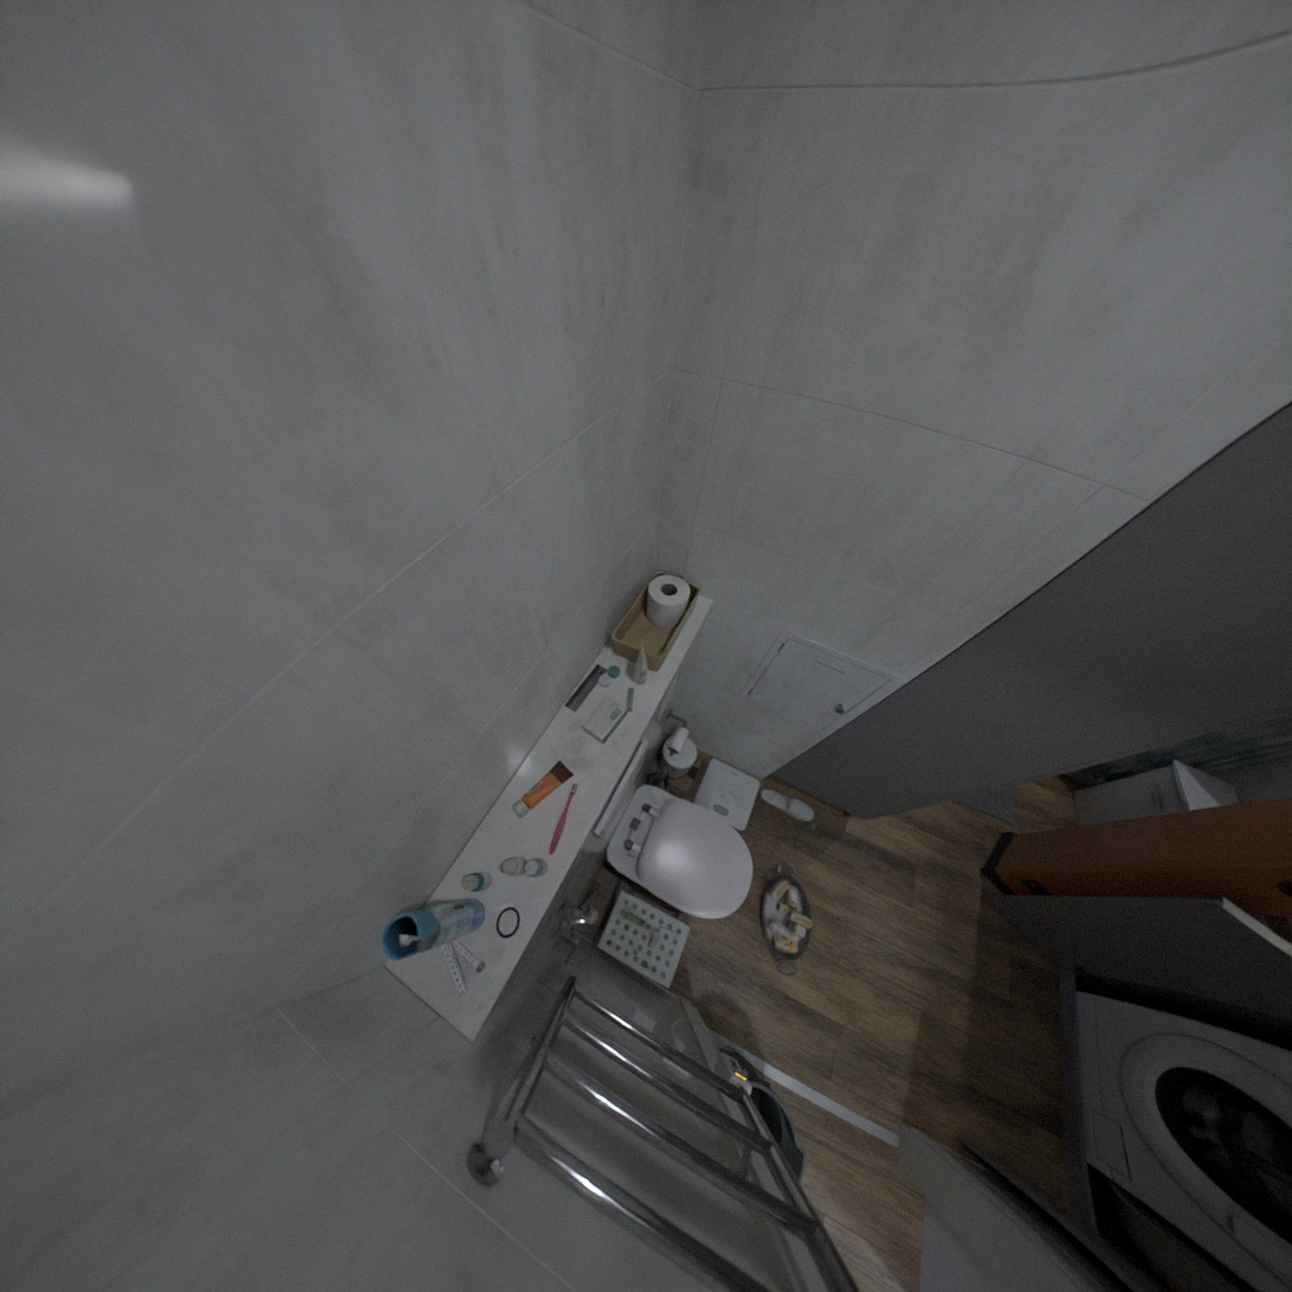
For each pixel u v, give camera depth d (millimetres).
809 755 1411
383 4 134
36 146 92
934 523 571
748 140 344
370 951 486
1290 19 206
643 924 1280
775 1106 1017
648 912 1342
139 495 144
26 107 90
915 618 723
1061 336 345
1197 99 225
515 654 532
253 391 167
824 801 1764
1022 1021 1246
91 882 173
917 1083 1163
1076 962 1249
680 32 275
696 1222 365
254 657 222
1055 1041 1201
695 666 1300
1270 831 777
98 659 151
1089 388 362
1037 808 1725
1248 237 249
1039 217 292
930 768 1091
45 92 91
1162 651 520
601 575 700
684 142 355
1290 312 262
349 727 315
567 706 797
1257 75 216
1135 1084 966
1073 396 375
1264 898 768
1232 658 469
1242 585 407
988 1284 771
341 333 189
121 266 111
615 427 513
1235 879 801
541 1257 254
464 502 331
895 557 649
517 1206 288
